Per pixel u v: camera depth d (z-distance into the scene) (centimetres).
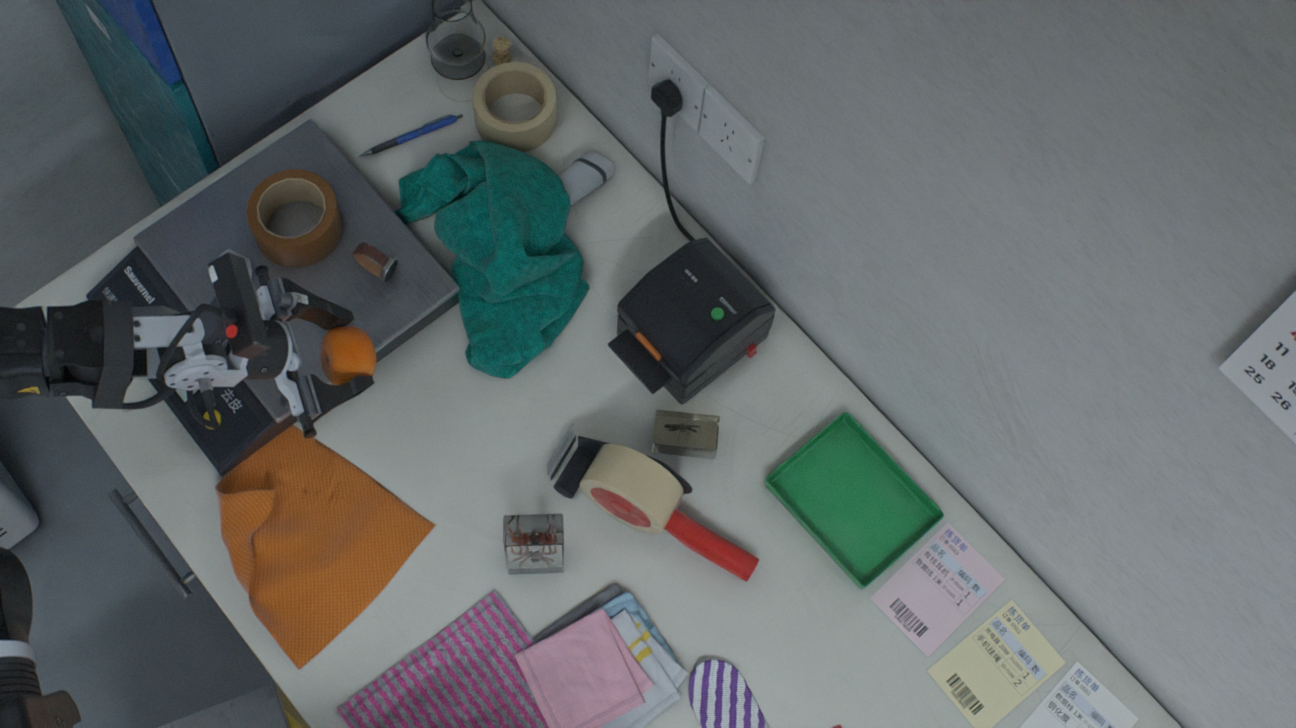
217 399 158.1
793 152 145.1
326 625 152.2
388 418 162.1
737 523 158.9
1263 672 132.5
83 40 199.9
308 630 151.8
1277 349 101.4
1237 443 114.4
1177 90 95.7
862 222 142.6
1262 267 99.5
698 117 155.5
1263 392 105.7
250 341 119.8
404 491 158.7
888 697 151.9
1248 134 92.8
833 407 165.0
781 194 153.0
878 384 162.7
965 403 148.5
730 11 137.7
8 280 238.8
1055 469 141.6
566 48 175.0
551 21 173.6
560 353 166.2
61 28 204.6
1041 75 106.4
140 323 122.2
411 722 148.2
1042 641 154.9
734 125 149.9
